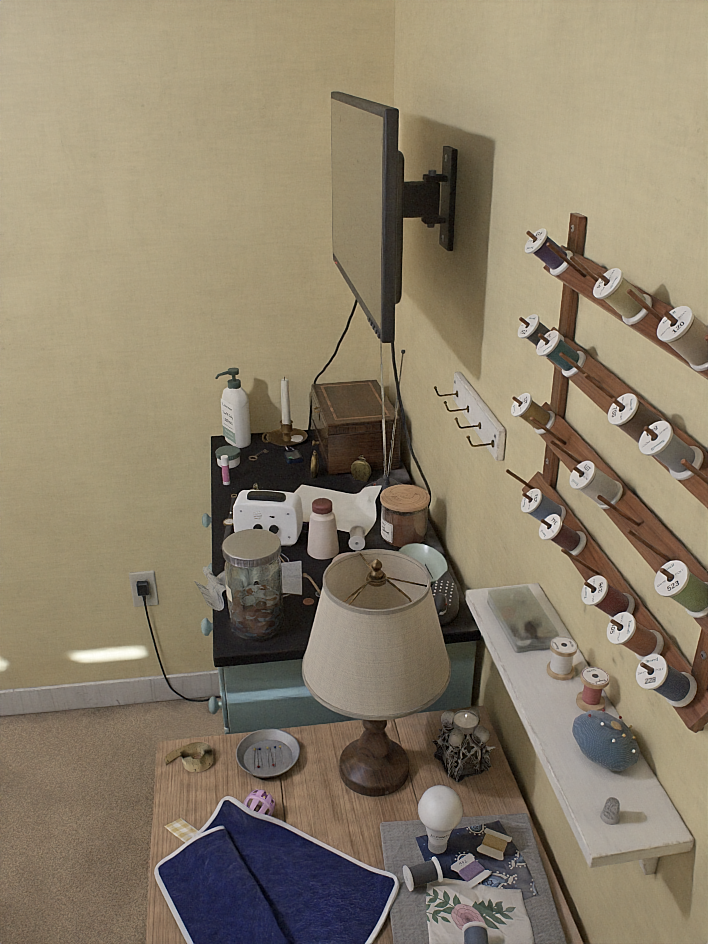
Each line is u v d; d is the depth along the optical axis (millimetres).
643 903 875
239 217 1884
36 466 2078
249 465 1937
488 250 1251
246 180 1850
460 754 1239
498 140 1166
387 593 1228
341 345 2059
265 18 1708
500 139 1158
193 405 2070
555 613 1074
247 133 1805
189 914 1046
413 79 1628
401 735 1336
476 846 1129
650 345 787
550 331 907
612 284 737
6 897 1864
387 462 1896
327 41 1746
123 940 1775
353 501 1781
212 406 2079
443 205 1438
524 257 1103
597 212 876
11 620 2268
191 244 1894
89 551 2209
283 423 2030
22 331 1922
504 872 1092
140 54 1702
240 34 1714
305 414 2127
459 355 1455
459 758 1240
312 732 1342
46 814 2080
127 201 1830
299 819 1187
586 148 889
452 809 1064
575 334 959
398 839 1142
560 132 953
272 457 1974
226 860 1100
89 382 2002
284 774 1263
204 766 1267
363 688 1078
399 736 1334
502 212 1175
